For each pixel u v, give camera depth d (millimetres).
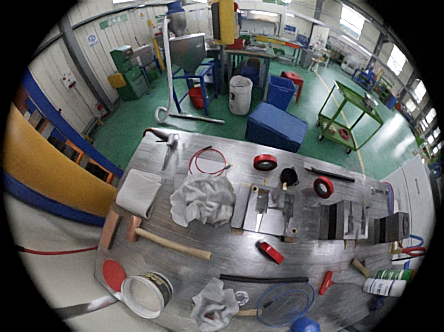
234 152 467
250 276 283
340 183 389
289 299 230
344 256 262
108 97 2025
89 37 709
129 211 377
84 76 1161
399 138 1630
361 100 871
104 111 1924
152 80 2522
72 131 484
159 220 366
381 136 1583
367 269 194
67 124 427
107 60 1498
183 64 1108
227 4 178
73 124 1361
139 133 1652
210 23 2596
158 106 1922
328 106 1881
